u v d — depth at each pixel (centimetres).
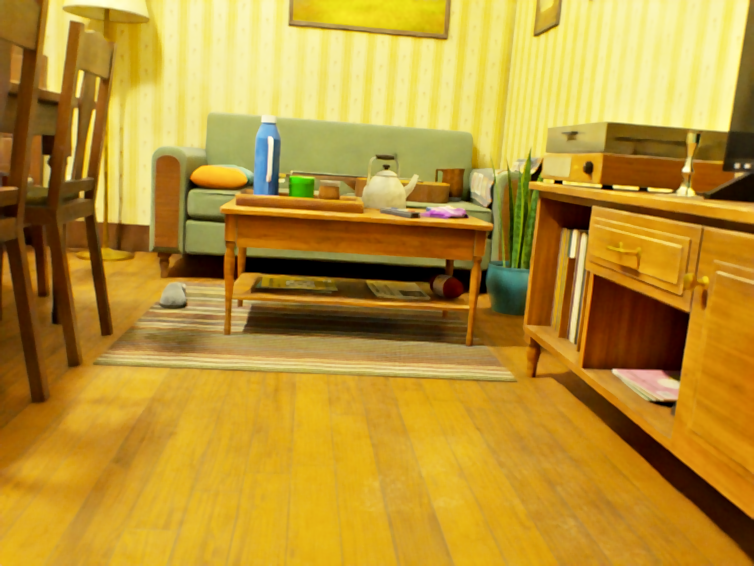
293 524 121.1
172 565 106.8
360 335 251.6
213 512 123.1
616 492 142.6
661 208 132.0
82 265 351.4
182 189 321.9
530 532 124.3
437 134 395.9
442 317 291.0
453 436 165.7
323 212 235.7
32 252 378.9
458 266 342.1
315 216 231.4
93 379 186.5
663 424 137.3
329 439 158.5
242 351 220.8
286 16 393.9
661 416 141.9
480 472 147.2
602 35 280.5
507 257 340.8
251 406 175.4
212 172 324.7
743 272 107.1
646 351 173.4
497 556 115.9
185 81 395.2
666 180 166.0
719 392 110.9
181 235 325.6
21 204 160.2
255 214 229.5
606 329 171.4
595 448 164.8
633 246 142.5
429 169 394.3
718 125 197.2
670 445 125.8
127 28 387.4
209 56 394.0
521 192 293.3
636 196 142.2
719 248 114.3
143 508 122.7
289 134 386.6
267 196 237.9
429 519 126.2
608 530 127.0
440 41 404.1
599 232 159.4
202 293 303.4
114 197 403.1
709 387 113.6
